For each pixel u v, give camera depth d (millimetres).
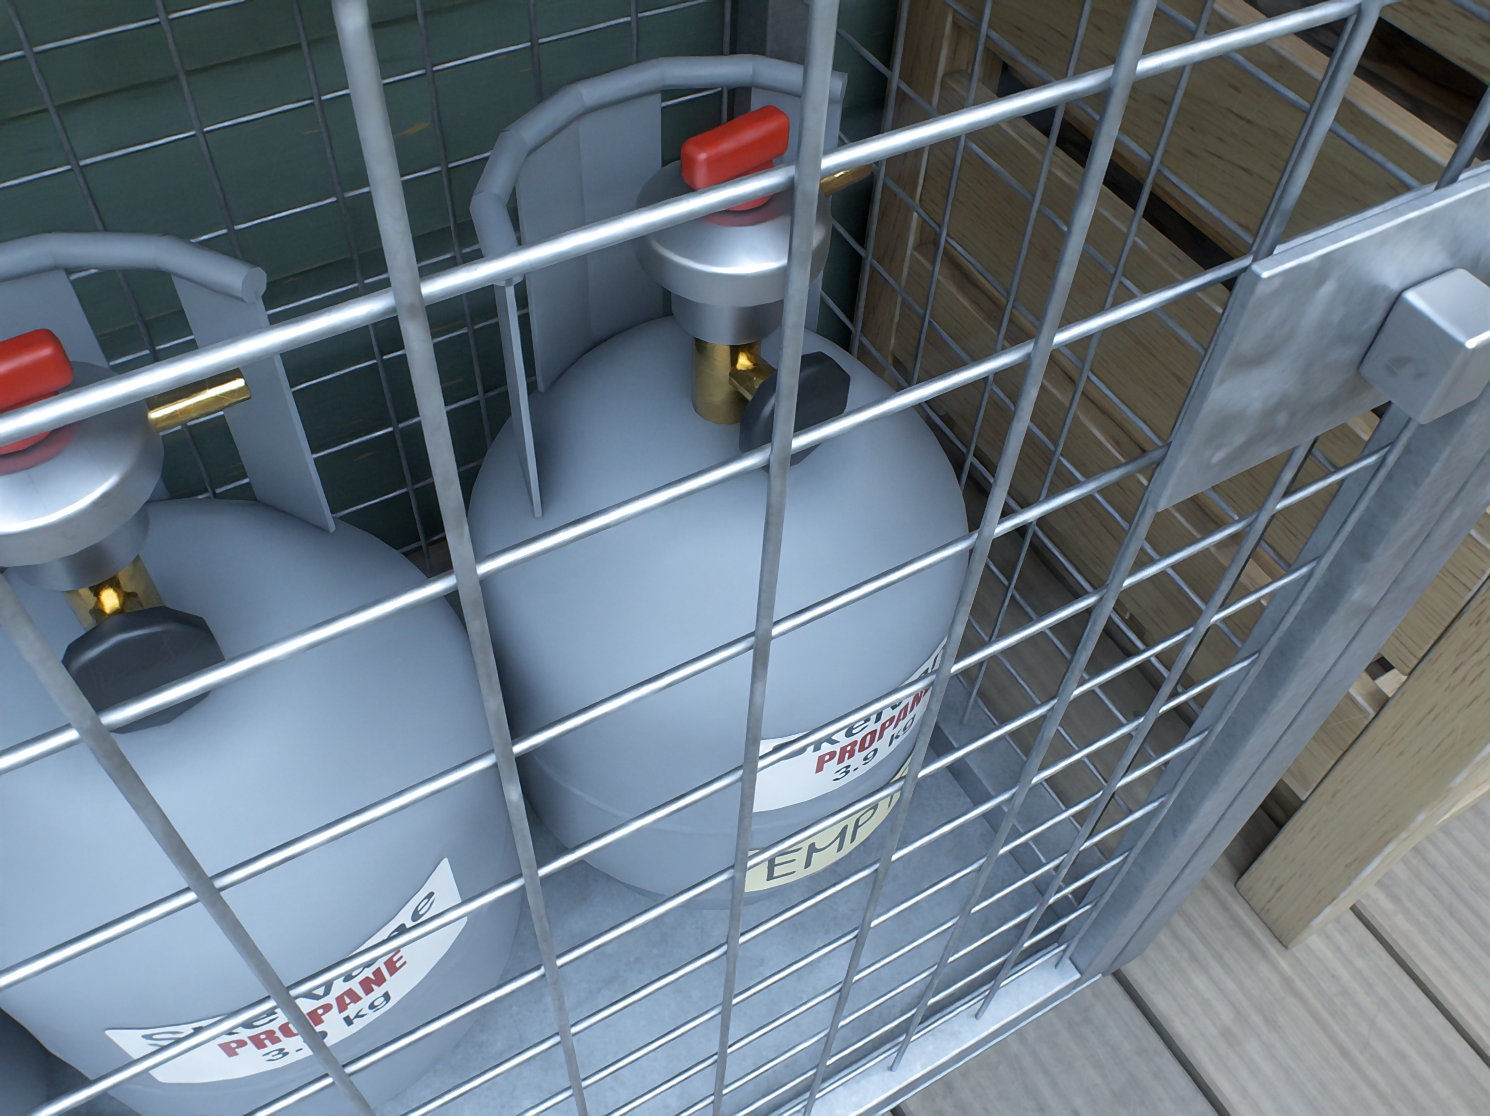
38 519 334
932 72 673
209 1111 496
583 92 456
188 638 379
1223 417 234
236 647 423
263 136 585
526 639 501
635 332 534
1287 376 236
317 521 483
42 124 531
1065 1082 643
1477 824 744
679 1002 656
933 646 523
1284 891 672
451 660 482
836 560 482
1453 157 235
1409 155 448
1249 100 501
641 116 481
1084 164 688
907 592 503
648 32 653
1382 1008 672
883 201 763
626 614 479
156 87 545
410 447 778
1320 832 629
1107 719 779
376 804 208
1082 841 460
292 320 133
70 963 402
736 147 403
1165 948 689
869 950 678
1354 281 222
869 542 490
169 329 634
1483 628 496
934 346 777
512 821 227
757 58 472
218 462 703
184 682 163
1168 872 549
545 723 531
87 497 340
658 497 186
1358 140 369
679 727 489
